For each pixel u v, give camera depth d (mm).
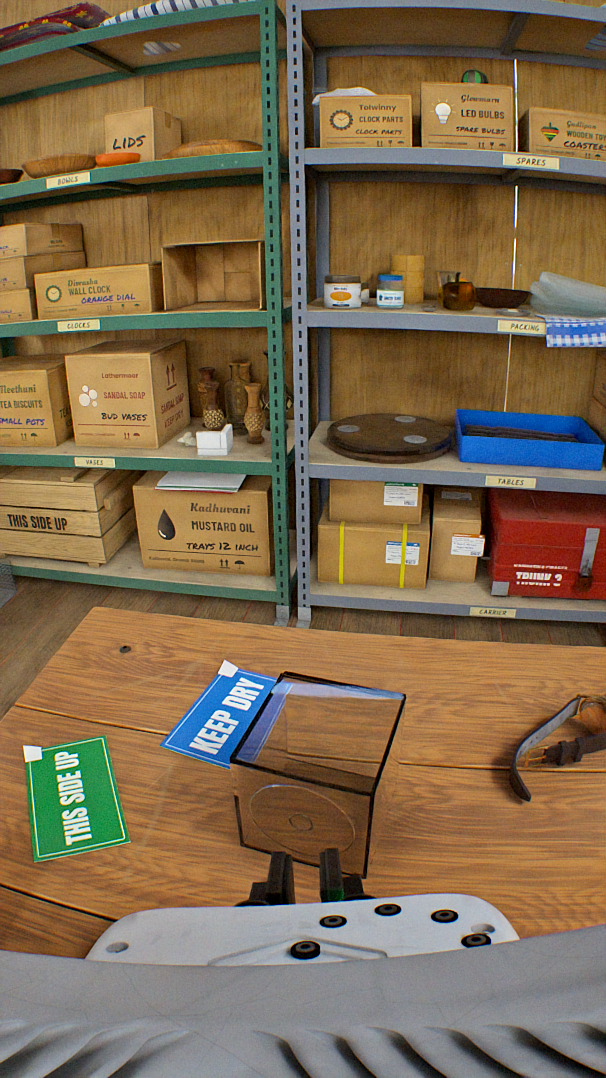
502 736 411
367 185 1821
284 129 1787
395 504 1880
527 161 1320
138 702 454
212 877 314
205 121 1812
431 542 1932
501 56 1551
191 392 2216
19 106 1864
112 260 2062
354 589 1943
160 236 2001
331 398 2134
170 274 1648
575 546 1749
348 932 121
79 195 1965
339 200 1856
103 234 2028
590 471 1674
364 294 1754
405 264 1730
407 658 500
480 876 307
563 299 1670
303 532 1842
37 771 382
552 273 1697
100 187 1728
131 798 367
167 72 1755
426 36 1495
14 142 1926
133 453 1874
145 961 111
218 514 1958
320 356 2067
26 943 264
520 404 2019
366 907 134
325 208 1862
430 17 1336
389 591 1927
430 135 1425
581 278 1810
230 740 417
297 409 1693
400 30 1458
